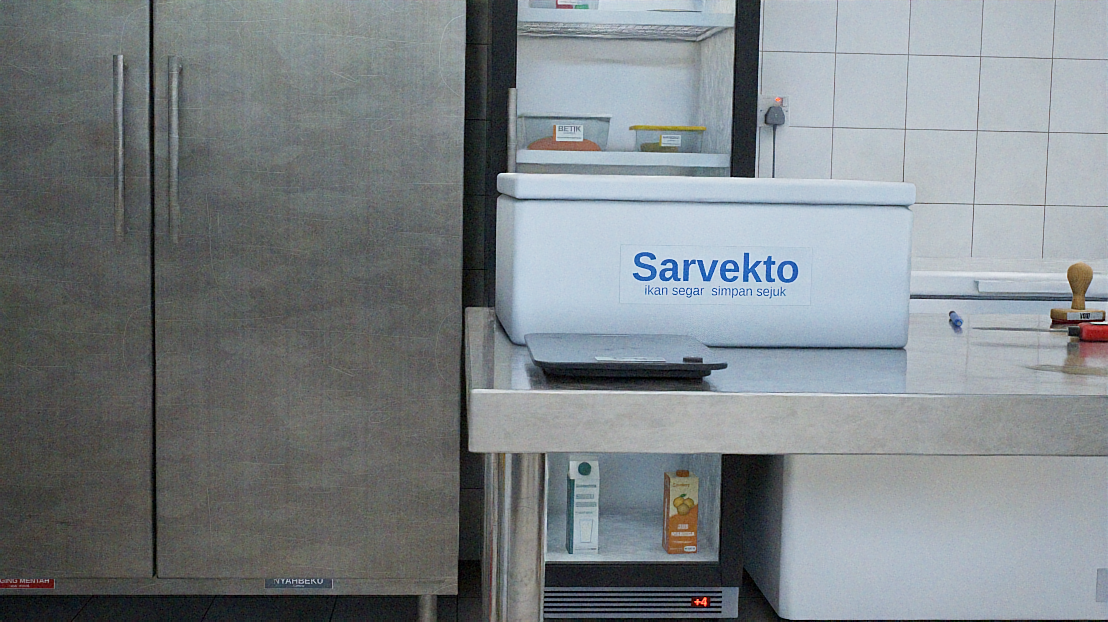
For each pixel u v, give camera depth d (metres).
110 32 3.051
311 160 3.103
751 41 3.320
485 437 1.220
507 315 1.576
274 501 3.167
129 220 3.090
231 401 3.140
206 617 3.504
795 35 3.975
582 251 1.507
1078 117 4.047
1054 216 4.070
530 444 1.223
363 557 3.191
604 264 1.510
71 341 3.106
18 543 3.139
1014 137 4.041
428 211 3.129
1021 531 3.452
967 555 3.449
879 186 1.532
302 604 3.621
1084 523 3.461
